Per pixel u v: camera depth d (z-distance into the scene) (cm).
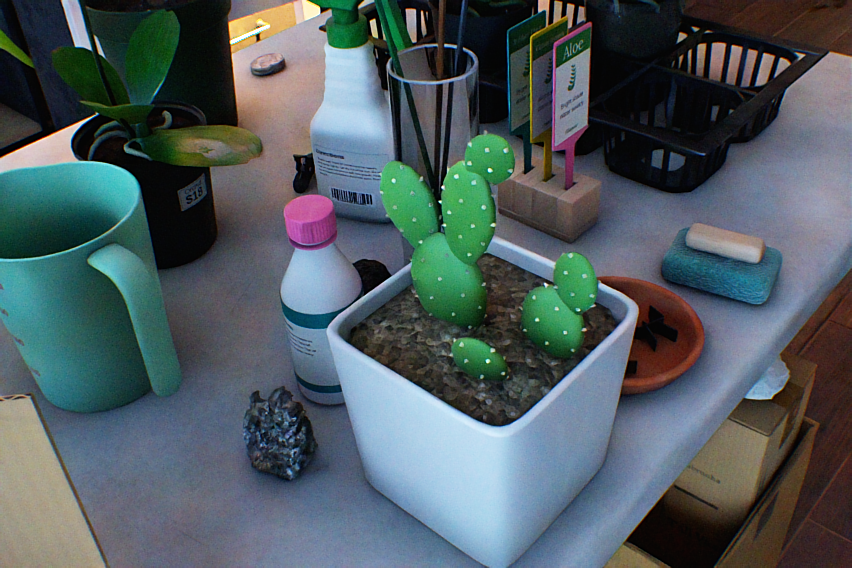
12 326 61.2
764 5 300.8
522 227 80.8
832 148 88.0
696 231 71.6
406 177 49.0
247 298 75.2
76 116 212.4
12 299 58.6
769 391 97.1
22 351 63.3
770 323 69.0
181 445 62.8
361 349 51.7
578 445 52.8
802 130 91.0
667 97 98.2
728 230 71.6
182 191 75.0
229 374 68.2
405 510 56.9
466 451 47.0
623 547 98.4
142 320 57.4
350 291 60.0
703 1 306.6
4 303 59.4
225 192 88.5
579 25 98.8
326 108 78.1
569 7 119.5
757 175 85.1
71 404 65.3
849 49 271.3
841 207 80.2
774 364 99.4
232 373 68.2
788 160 86.8
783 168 85.8
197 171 75.7
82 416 65.6
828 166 85.5
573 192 77.1
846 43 274.6
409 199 49.4
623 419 62.2
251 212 85.4
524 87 75.4
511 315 52.4
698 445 63.6
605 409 53.7
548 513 54.1
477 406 47.4
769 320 69.2
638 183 85.3
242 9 124.4
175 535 56.9
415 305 54.3
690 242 71.8
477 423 45.2
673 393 63.8
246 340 71.1
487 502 48.9
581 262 46.0
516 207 80.7
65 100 212.1
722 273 70.3
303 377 63.8
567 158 76.1
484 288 50.1
